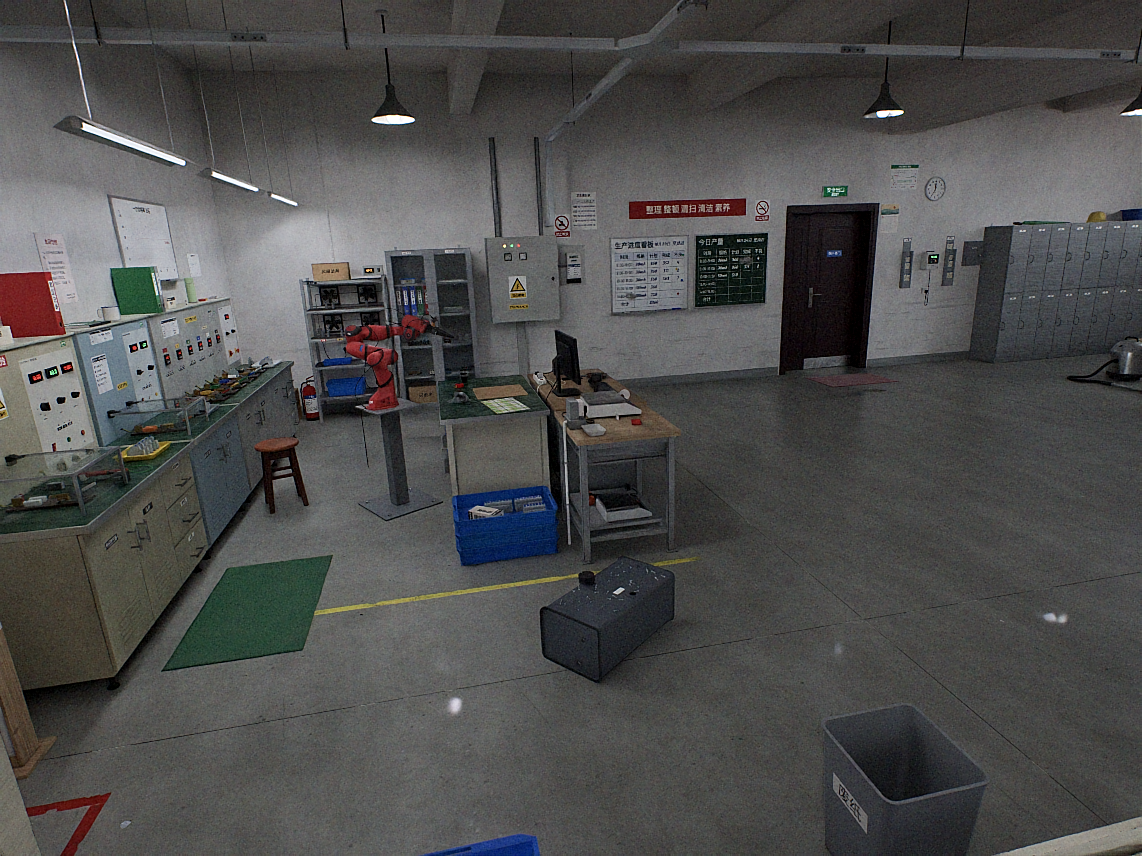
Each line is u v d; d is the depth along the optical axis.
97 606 2.645
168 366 4.613
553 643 2.823
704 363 8.340
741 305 8.160
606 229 7.638
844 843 1.816
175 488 3.473
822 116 7.840
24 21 3.676
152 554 3.138
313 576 3.689
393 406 4.450
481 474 4.250
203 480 3.878
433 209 7.179
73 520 2.601
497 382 5.113
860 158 8.078
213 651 3.019
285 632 3.148
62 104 3.989
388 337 4.658
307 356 7.294
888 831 1.615
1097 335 8.996
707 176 7.731
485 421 4.129
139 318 4.205
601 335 7.955
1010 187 8.625
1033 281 8.548
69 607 2.620
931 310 8.850
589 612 2.744
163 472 3.261
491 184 7.241
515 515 3.737
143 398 4.159
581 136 7.313
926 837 1.644
